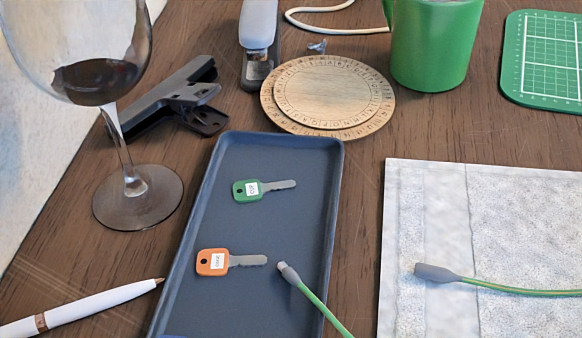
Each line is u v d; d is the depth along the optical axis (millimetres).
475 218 424
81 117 514
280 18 636
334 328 370
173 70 586
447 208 433
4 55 401
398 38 519
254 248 414
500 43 593
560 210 426
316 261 404
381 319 369
